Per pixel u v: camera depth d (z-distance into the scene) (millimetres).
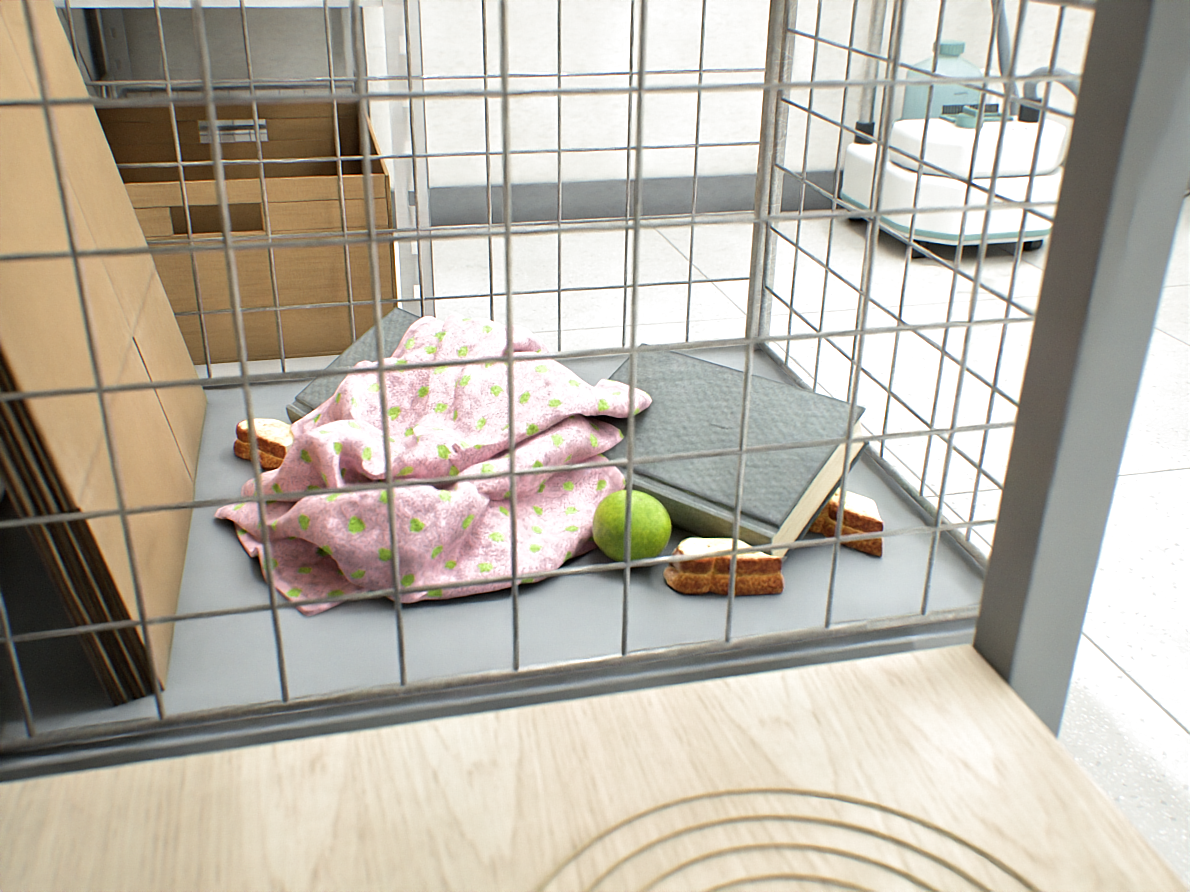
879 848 531
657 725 605
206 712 704
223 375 1250
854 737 599
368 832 535
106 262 897
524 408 918
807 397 942
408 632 801
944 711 619
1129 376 572
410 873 513
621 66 2211
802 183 1139
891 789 565
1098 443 585
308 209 1231
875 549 896
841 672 648
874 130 2388
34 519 627
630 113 1154
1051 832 541
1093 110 532
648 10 2178
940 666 654
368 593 696
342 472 871
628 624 813
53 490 667
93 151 963
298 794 556
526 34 2145
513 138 2220
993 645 656
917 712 618
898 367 1644
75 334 763
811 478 881
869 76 2220
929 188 2031
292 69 2075
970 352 1700
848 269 2057
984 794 563
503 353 975
